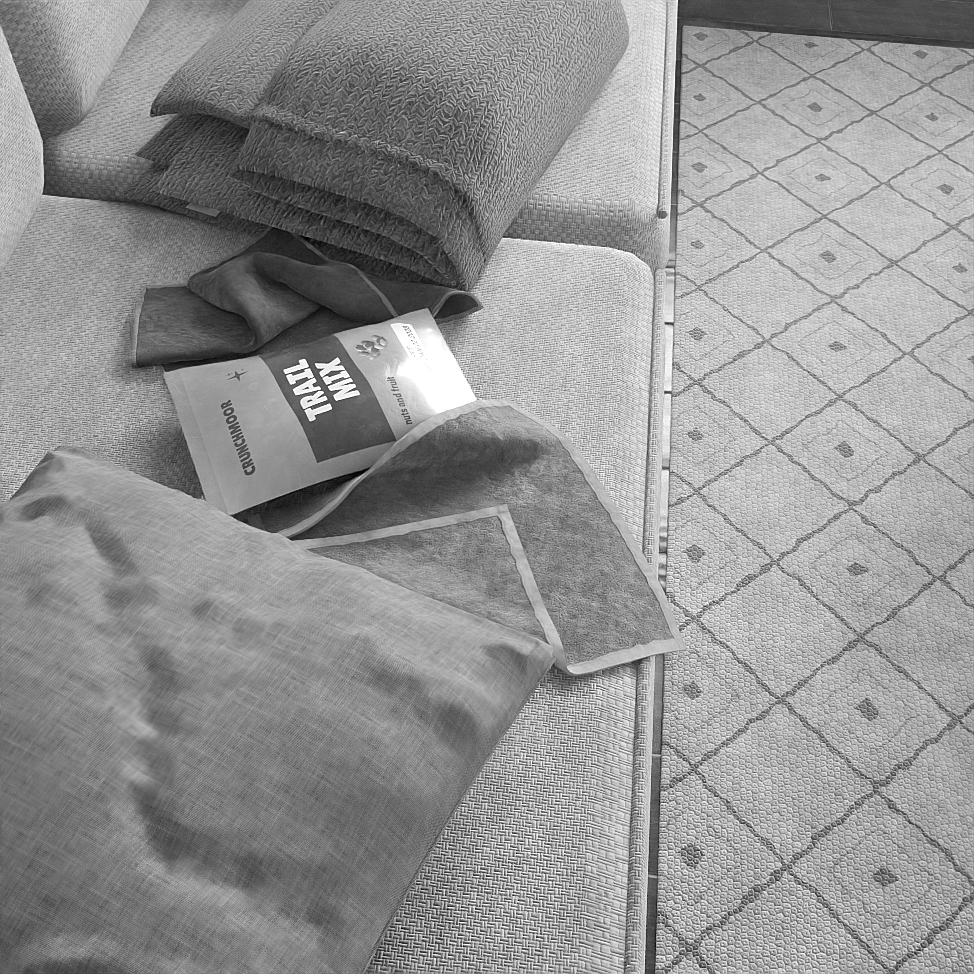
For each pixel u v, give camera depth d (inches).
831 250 70.98
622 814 31.08
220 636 28.51
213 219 44.13
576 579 34.98
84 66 44.91
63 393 38.99
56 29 43.04
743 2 87.84
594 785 31.20
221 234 43.94
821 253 70.79
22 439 37.77
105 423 38.26
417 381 37.36
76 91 44.86
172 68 50.23
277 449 35.65
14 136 40.33
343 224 42.44
